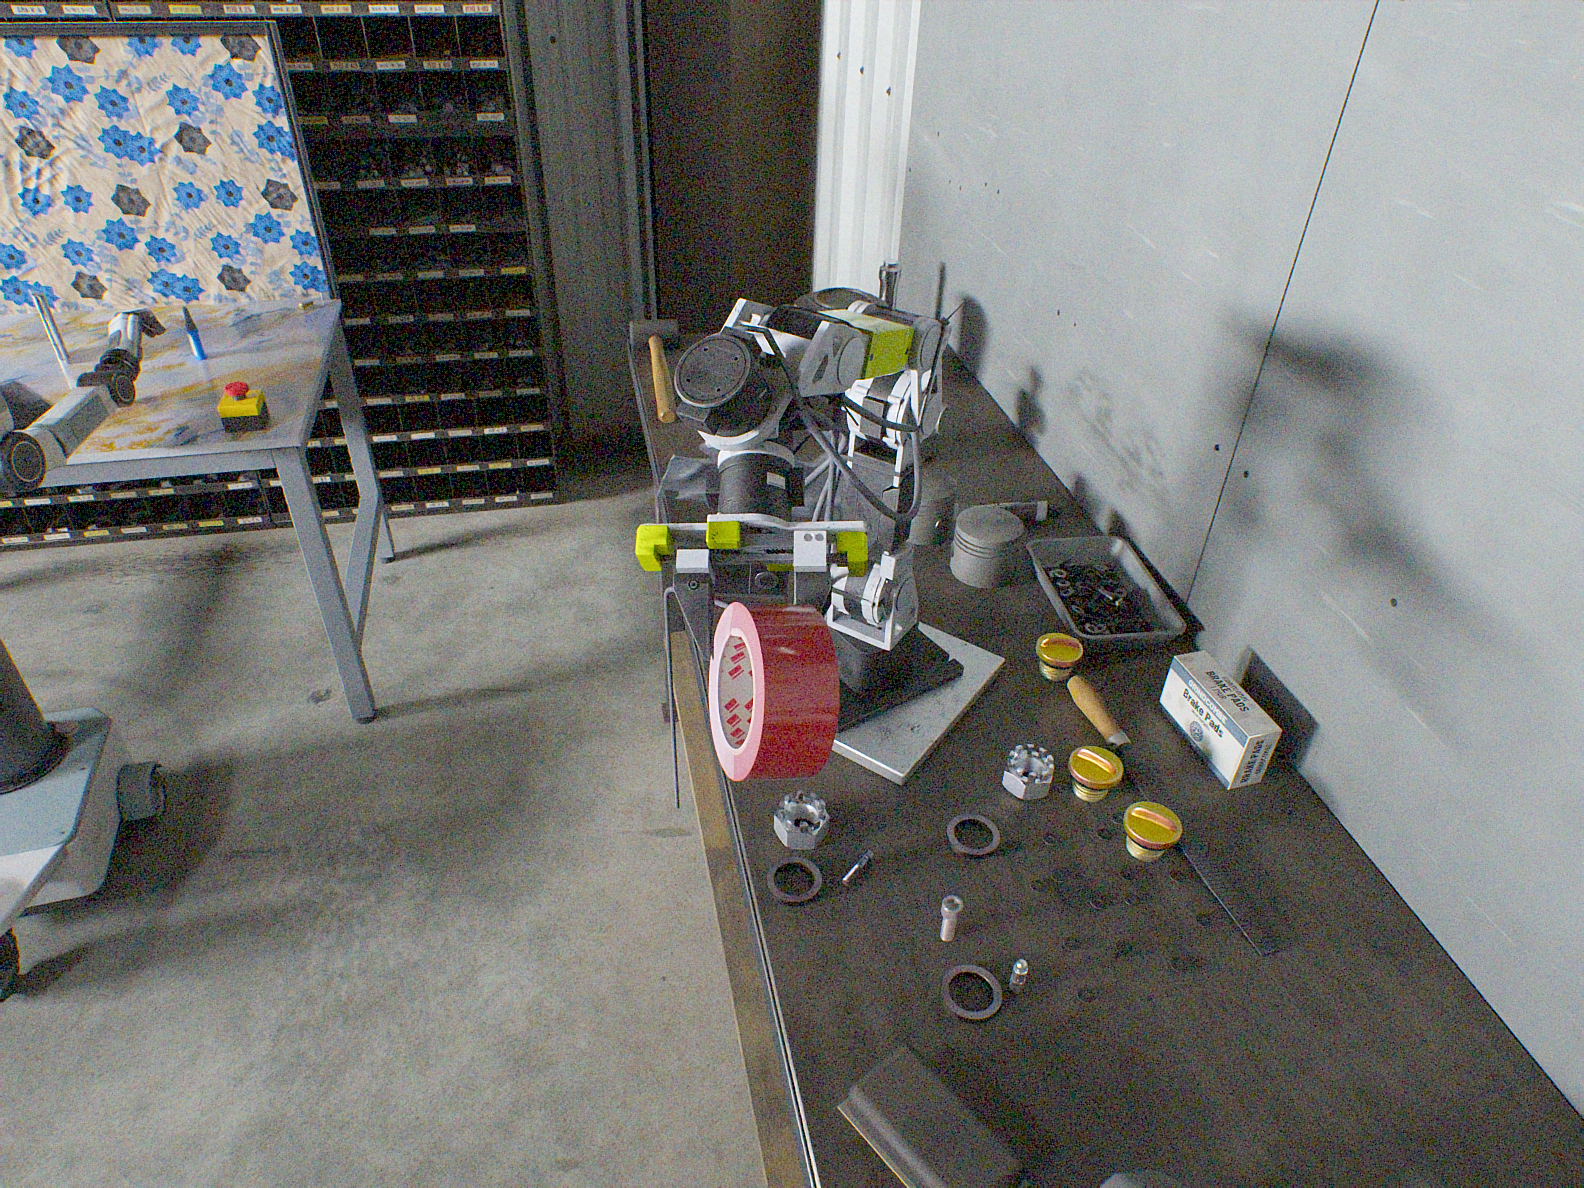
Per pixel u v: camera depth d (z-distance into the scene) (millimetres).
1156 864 992
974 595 1330
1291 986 890
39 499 2849
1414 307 883
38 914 1994
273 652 2625
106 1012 1837
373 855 2125
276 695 2499
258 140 2313
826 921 932
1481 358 824
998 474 1579
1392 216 896
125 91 2206
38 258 2354
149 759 2322
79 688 2502
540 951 1956
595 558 2989
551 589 2865
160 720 2421
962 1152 741
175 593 2810
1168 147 1209
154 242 2387
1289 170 1015
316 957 1934
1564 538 770
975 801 1050
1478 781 869
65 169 2265
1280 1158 775
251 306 2483
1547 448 776
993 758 1099
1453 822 900
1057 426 1562
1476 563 849
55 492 2912
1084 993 880
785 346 755
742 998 1600
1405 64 866
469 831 2181
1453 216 836
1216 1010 870
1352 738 1011
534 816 2218
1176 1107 804
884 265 1906
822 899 950
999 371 1751
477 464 3052
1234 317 1122
